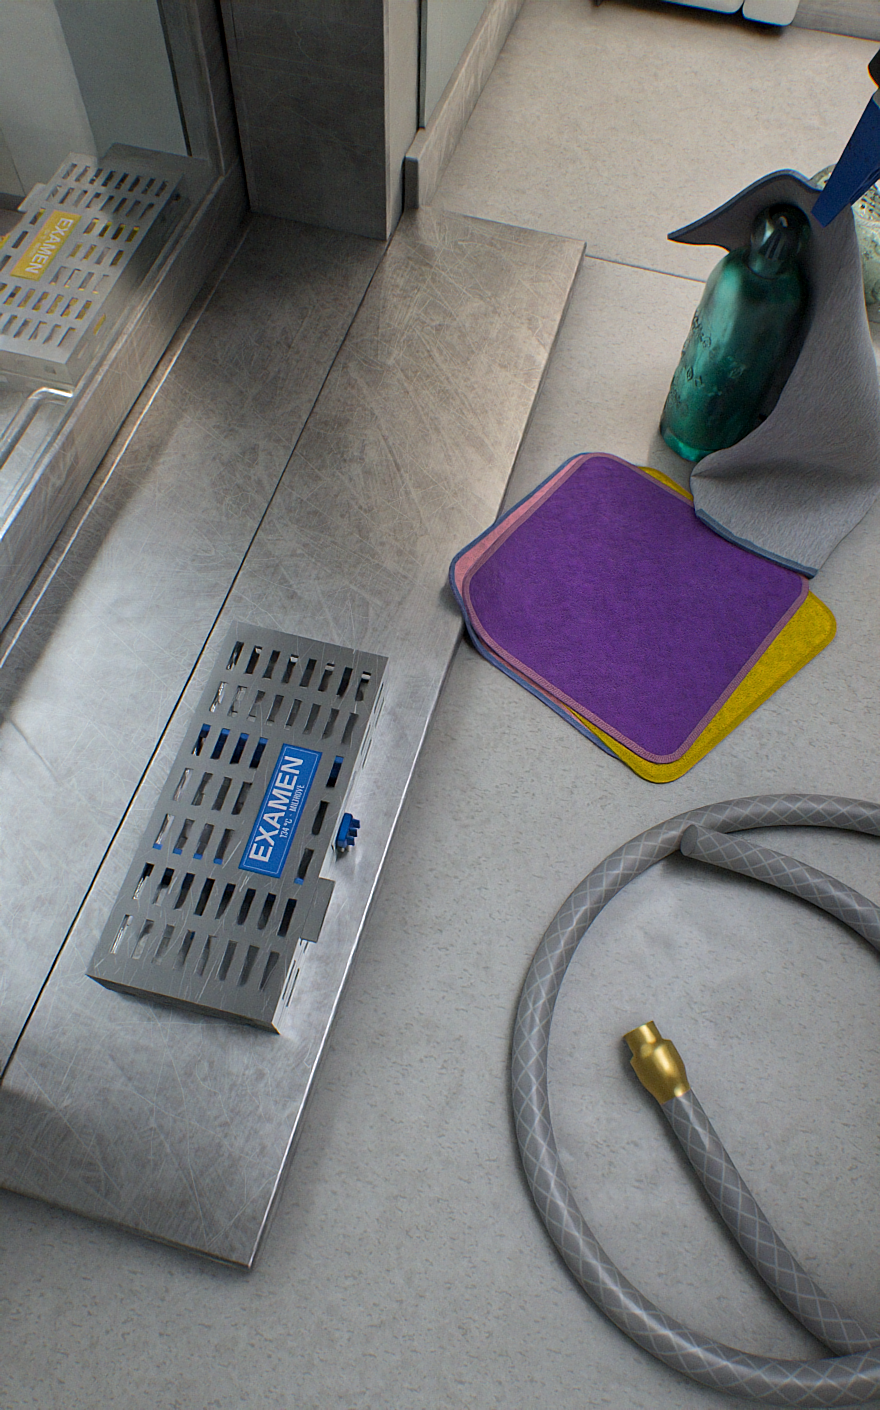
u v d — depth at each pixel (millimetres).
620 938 512
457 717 568
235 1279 436
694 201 784
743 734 569
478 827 537
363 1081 476
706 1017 495
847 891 509
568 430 670
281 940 449
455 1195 455
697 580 610
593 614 596
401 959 503
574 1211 439
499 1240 447
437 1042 485
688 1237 450
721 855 507
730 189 793
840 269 499
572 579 607
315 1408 415
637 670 579
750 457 602
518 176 790
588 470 649
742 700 577
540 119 827
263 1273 438
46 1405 412
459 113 781
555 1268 443
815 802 531
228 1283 436
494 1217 451
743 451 600
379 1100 472
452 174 789
